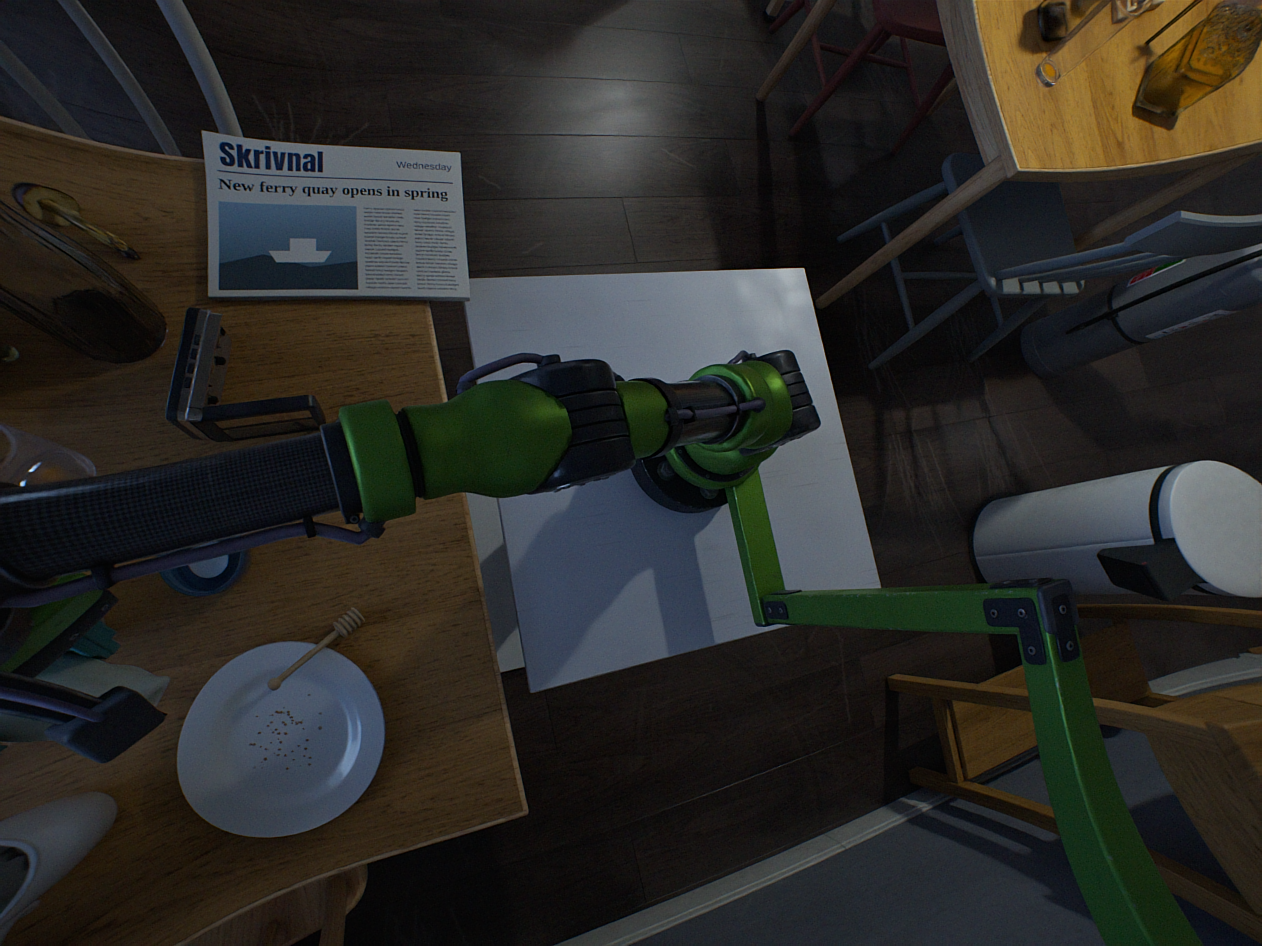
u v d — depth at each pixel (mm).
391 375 733
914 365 1958
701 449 715
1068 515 1597
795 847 1552
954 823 1489
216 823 587
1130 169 1288
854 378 1874
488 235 1589
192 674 616
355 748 641
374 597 685
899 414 1904
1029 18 1249
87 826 536
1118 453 2211
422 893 1280
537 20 1753
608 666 770
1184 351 2439
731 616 833
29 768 578
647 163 1778
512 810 691
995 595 440
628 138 1774
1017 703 1322
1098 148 1258
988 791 1449
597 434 369
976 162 1561
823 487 914
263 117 1460
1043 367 2093
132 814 587
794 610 689
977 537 1877
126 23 1415
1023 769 1672
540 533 772
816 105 1852
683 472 747
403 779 662
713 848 1493
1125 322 1800
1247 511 1406
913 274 1785
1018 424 2062
